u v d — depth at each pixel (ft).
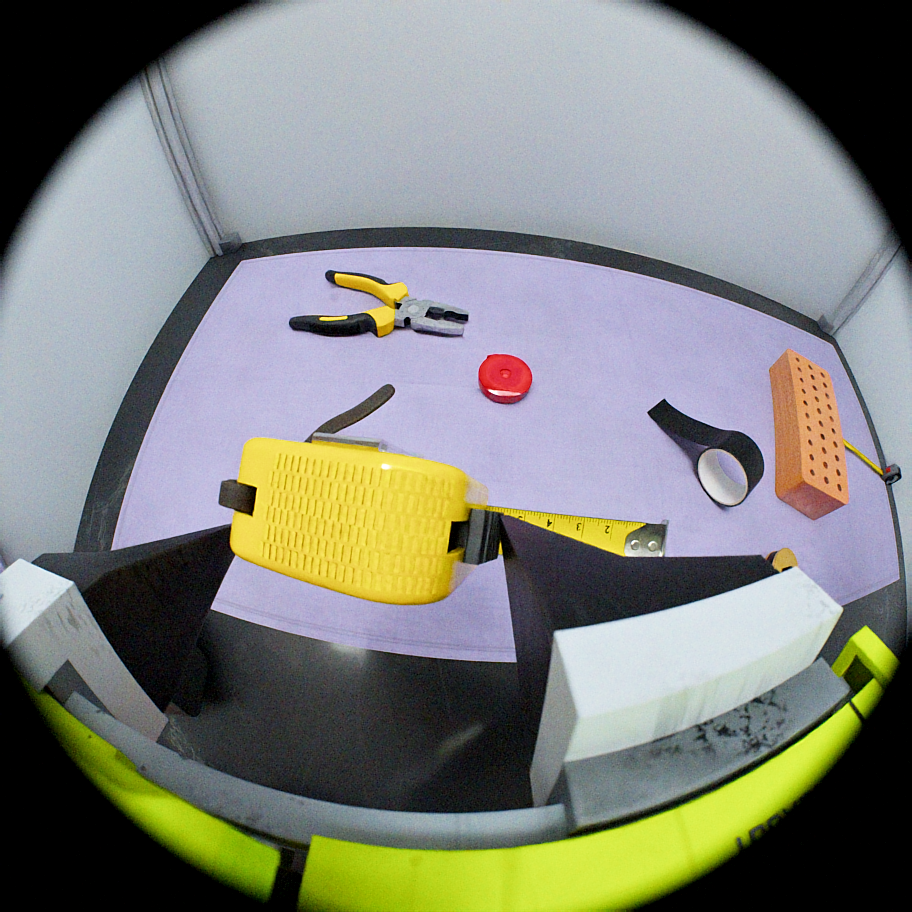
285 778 0.616
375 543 0.216
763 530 0.918
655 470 1.017
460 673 0.784
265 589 0.856
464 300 1.316
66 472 0.828
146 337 1.235
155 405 1.125
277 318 1.292
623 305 1.339
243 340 1.246
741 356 1.256
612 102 0.861
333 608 0.845
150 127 0.722
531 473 1.013
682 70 0.611
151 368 1.213
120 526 0.900
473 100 0.960
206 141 0.983
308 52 0.699
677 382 1.170
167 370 1.202
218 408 1.108
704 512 0.955
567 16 0.542
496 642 0.816
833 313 1.364
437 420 1.085
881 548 0.820
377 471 0.223
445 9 0.571
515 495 0.985
